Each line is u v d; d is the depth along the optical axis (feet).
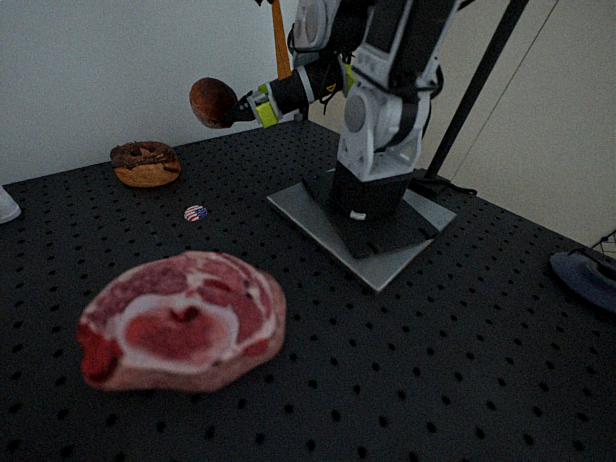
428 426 0.580
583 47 1.674
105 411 0.543
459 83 2.318
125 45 1.162
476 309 0.796
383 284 0.798
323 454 0.511
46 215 1.013
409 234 0.952
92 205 1.080
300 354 0.658
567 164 1.955
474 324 0.755
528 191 2.220
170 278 0.638
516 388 0.627
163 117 1.439
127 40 1.157
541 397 0.615
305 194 1.171
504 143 2.223
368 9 0.922
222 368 0.528
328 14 0.885
